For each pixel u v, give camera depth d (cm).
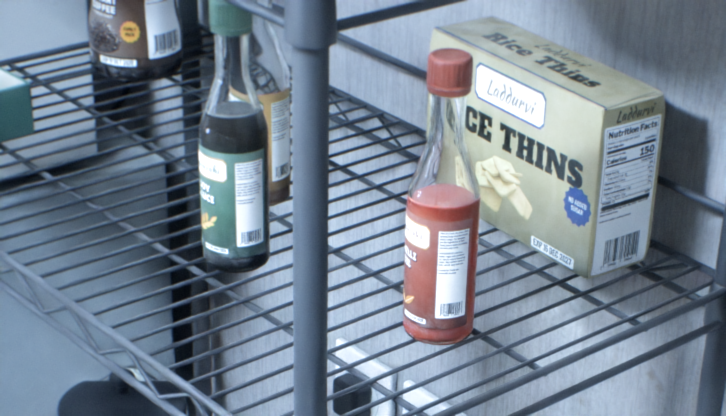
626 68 121.1
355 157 149.1
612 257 115.7
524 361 106.3
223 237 111.9
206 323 172.9
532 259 135.7
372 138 141.9
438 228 101.9
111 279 168.1
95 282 166.9
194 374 176.1
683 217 121.7
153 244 117.7
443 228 101.8
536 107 113.9
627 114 110.3
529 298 137.5
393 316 152.6
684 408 128.1
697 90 116.8
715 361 118.8
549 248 117.4
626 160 112.2
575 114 111.0
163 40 141.6
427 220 101.8
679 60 117.1
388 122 143.9
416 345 151.4
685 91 117.6
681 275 117.1
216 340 178.1
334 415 165.5
